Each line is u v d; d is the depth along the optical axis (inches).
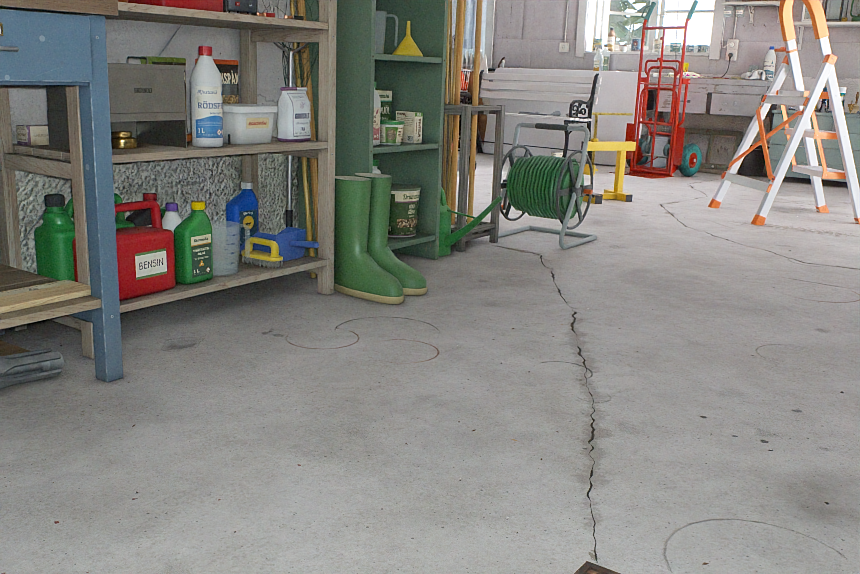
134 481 60.16
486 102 320.80
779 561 53.12
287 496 58.87
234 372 82.29
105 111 73.60
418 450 66.85
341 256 111.84
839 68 266.75
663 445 69.43
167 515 55.83
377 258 114.61
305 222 126.67
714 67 288.42
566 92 291.63
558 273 128.94
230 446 66.26
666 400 79.24
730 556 53.48
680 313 109.23
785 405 79.16
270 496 58.78
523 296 114.69
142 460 63.37
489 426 71.89
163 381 79.27
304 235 110.86
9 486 58.84
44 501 57.02
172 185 108.11
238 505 57.42
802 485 63.37
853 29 262.67
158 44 103.02
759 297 118.98
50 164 83.26
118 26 98.34
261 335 93.96
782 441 71.06
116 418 70.66
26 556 50.65
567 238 157.39
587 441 69.66
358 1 114.08
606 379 84.23
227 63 107.60
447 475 62.86
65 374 80.14
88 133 73.37
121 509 56.36
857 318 109.98
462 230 135.55
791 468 66.10
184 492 58.89
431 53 128.84
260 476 61.60
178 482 60.26
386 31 132.90
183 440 66.99
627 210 193.91
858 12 255.75
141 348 88.18
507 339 95.82
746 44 281.27
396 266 113.60
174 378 80.13
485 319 103.33
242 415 72.22
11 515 55.13
